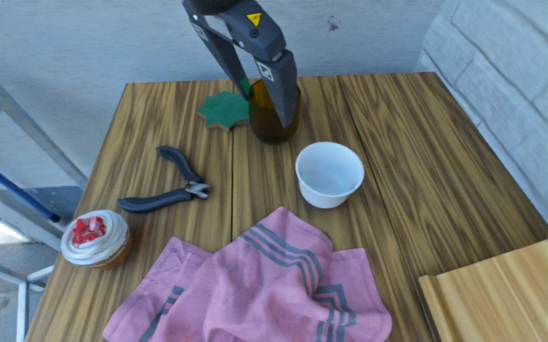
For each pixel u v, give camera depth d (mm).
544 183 370
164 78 631
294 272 290
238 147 444
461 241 352
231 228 360
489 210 380
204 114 474
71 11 506
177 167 418
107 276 321
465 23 493
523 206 385
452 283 291
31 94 638
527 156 391
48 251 1208
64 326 290
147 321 286
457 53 513
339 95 526
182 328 274
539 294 232
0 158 797
